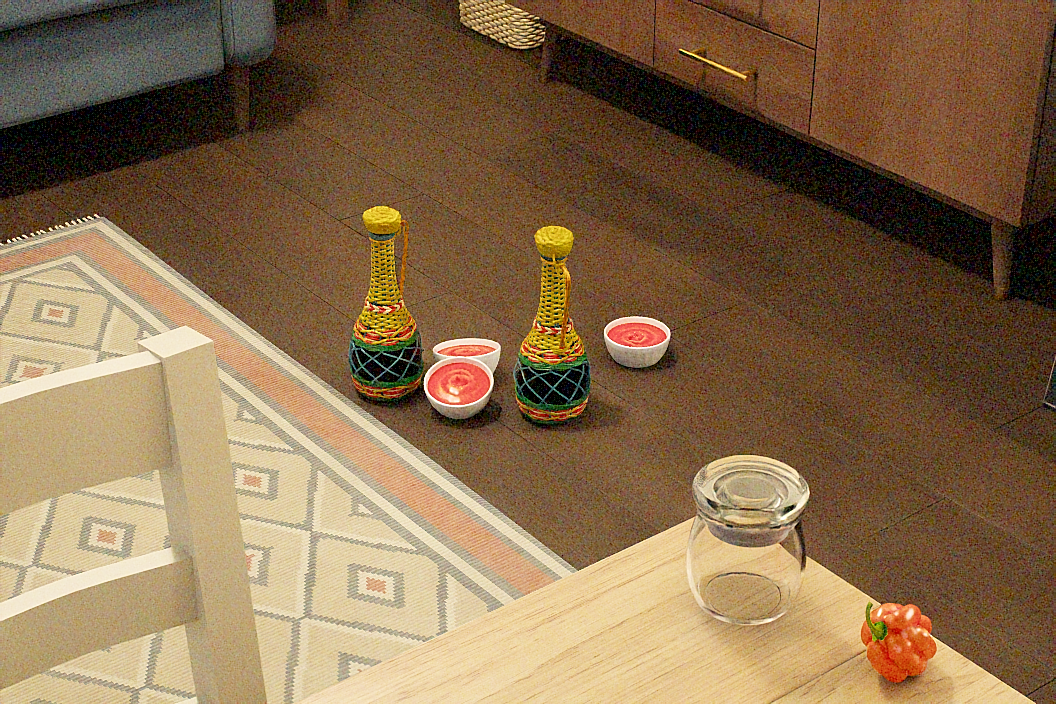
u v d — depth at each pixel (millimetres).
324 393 2791
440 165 3519
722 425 2729
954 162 2988
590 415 2751
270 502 2543
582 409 2737
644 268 3158
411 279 3120
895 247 3230
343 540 2468
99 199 3384
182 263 3167
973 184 2971
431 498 2553
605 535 2490
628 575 1148
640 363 2861
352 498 2553
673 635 1098
